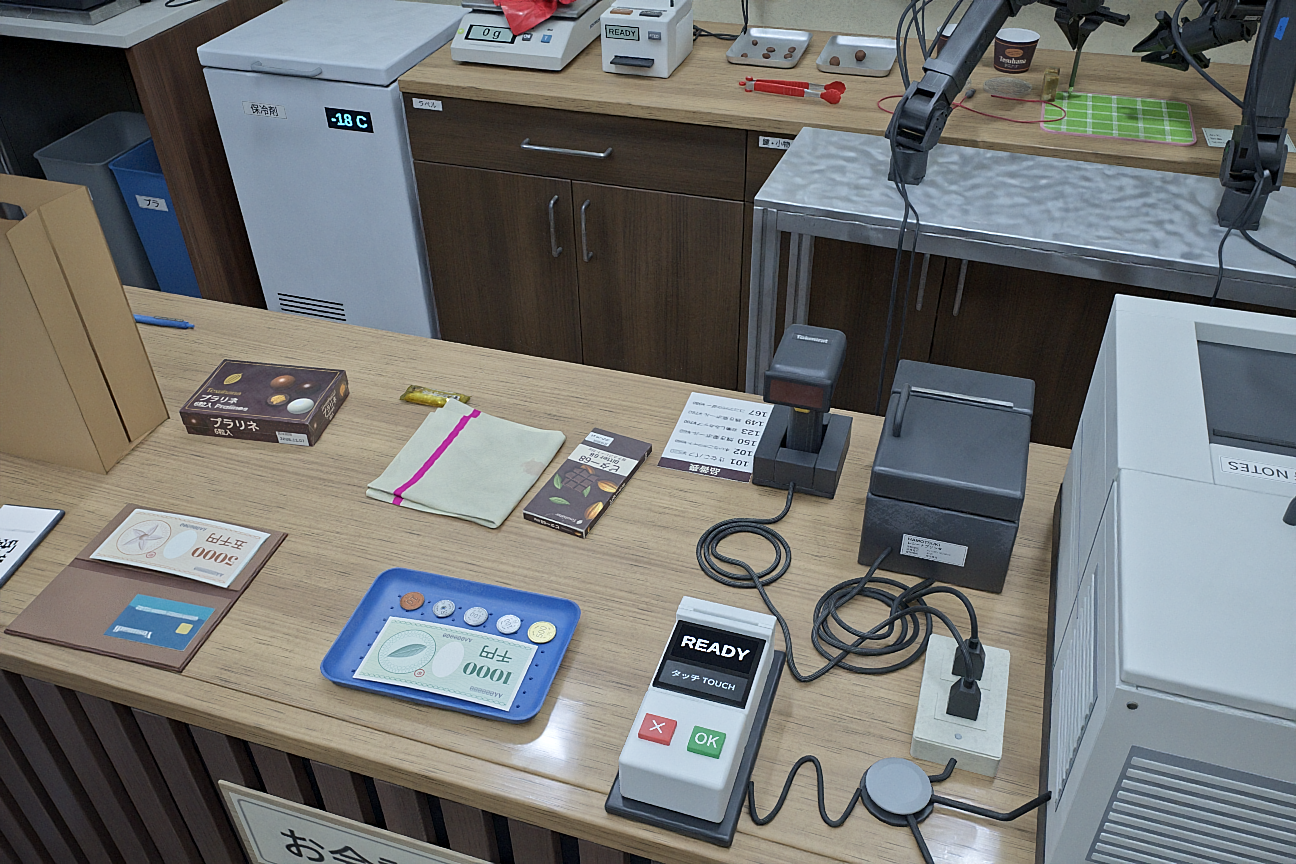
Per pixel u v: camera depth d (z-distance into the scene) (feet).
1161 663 2.135
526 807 2.904
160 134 8.622
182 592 3.507
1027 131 6.780
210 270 9.468
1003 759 2.973
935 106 5.834
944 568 3.457
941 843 2.778
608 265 8.144
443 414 4.231
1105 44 7.842
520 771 2.973
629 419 4.227
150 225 9.546
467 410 4.254
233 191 9.571
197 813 3.599
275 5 9.665
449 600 3.469
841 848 2.772
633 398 4.336
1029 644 3.293
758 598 3.464
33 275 3.559
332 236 9.046
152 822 3.760
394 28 8.639
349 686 3.173
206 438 4.182
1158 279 5.418
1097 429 3.096
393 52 8.185
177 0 8.780
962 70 5.888
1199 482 2.561
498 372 4.500
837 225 5.880
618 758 2.998
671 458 4.026
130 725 3.436
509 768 2.981
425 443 4.108
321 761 3.113
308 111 8.384
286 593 3.521
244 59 8.273
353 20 8.821
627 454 3.994
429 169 8.146
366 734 3.078
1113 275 5.489
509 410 4.288
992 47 8.016
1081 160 6.577
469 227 8.344
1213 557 2.363
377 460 4.055
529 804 2.894
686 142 7.355
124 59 10.598
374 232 8.879
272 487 3.943
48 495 3.932
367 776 3.195
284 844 3.493
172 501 3.893
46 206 3.586
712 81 7.577
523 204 8.064
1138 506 2.498
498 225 8.247
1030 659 3.247
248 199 9.099
